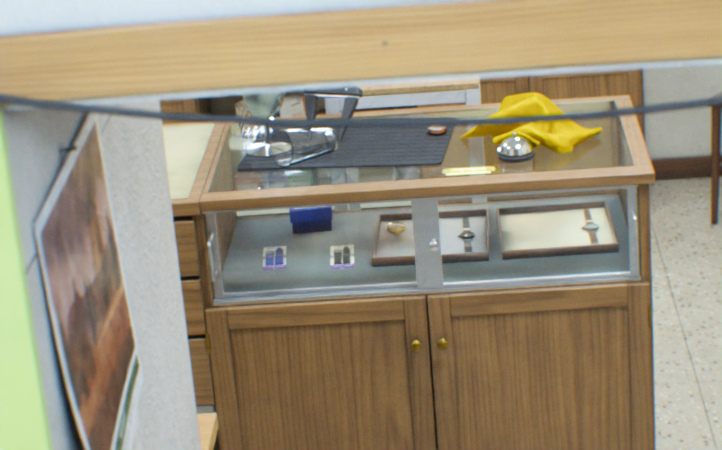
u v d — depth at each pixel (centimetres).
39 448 182.9
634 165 428.0
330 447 448.4
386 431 446.4
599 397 441.2
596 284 433.1
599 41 167.6
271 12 169.0
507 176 427.7
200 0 168.8
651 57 167.9
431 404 443.0
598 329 435.3
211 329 438.8
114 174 225.7
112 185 224.1
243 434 448.2
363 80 170.8
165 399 251.3
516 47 168.1
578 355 437.8
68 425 192.5
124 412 211.8
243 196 429.5
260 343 440.0
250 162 450.2
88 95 171.3
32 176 183.7
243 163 449.9
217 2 168.8
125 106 235.4
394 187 426.9
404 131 462.9
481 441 446.3
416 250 432.9
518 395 441.8
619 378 439.3
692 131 686.0
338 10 167.9
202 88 170.6
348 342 439.0
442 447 446.7
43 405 182.0
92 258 205.5
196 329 438.9
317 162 446.1
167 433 251.0
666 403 521.5
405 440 447.0
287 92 686.7
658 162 689.4
